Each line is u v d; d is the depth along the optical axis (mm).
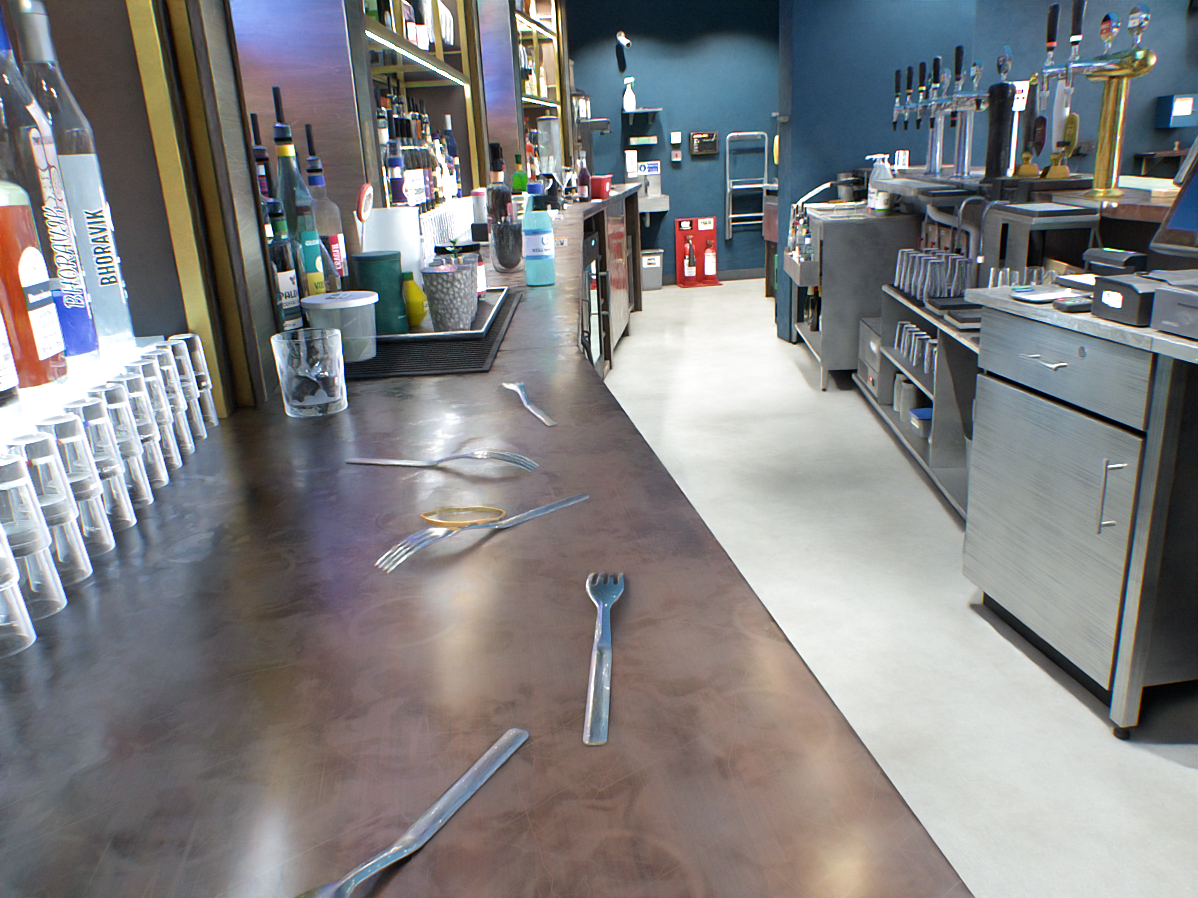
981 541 2554
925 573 2918
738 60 8659
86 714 524
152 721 514
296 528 775
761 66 8707
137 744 494
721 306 7843
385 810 433
